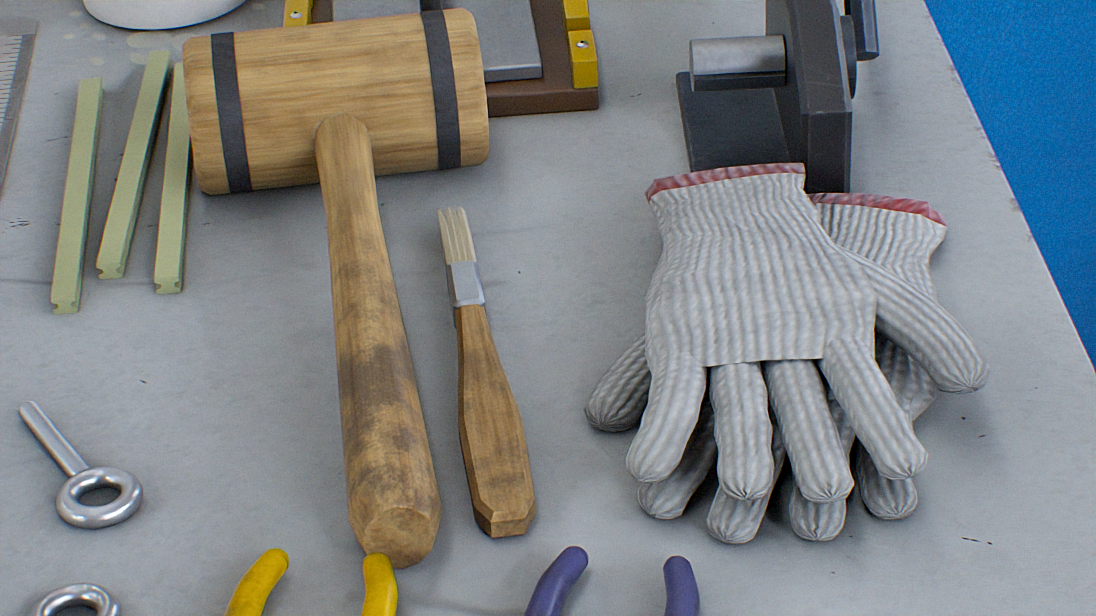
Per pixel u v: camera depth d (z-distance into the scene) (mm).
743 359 828
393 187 1010
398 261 957
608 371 863
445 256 934
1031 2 1533
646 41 1121
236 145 972
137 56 1132
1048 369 870
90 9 1165
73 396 884
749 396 807
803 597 764
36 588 787
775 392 813
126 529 812
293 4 1113
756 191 936
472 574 783
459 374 866
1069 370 868
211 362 900
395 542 775
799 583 771
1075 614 751
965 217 967
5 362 906
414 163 997
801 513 786
